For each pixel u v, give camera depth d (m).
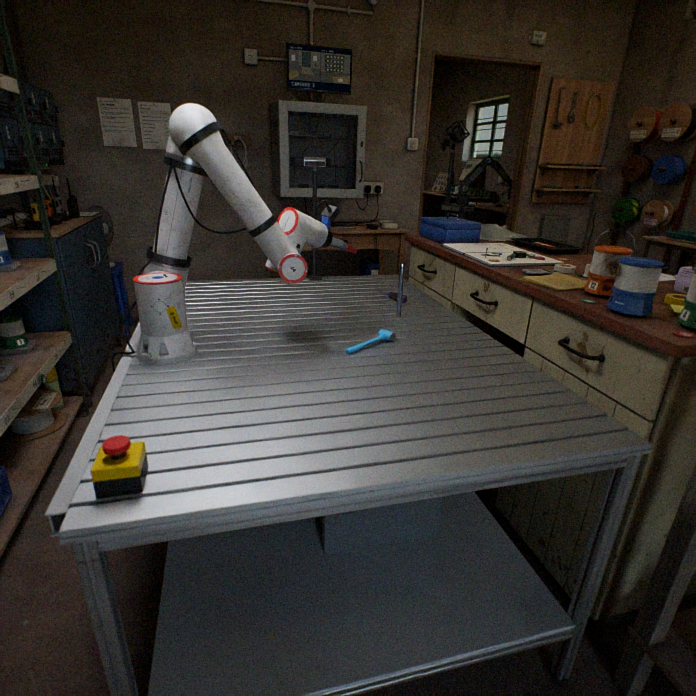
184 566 1.224
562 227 4.345
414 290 1.963
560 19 3.681
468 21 3.502
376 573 1.223
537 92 3.849
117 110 3.115
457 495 1.522
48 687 1.148
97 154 3.181
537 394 1.102
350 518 1.245
